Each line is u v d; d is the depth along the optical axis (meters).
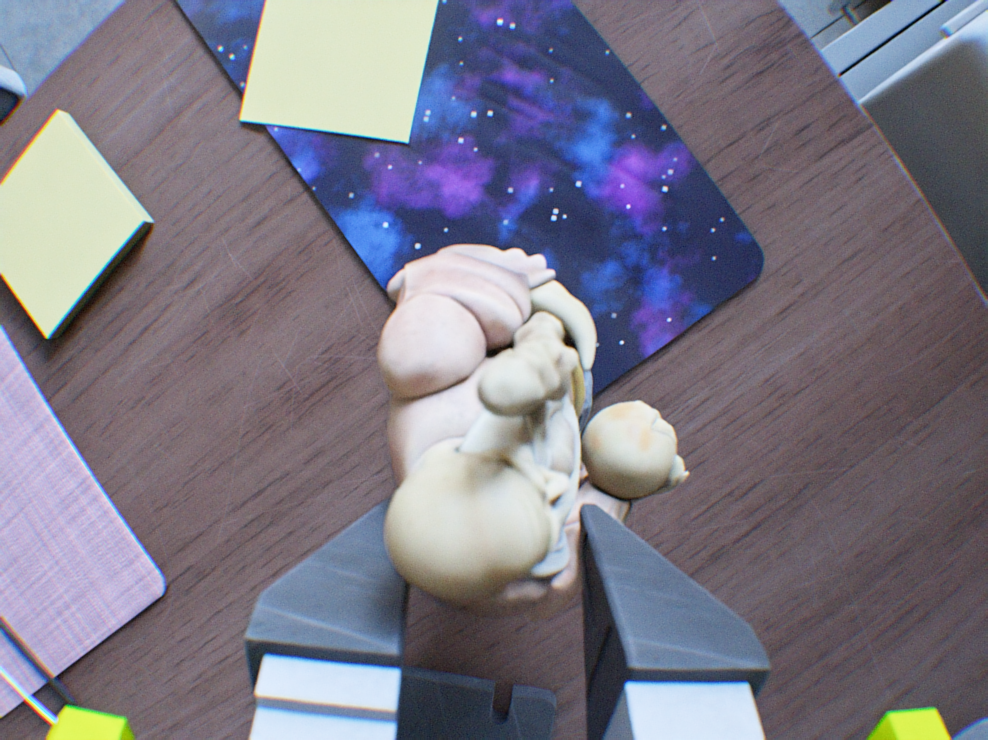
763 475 0.304
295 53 0.303
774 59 0.286
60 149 0.312
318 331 0.317
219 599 0.336
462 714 0.319
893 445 0.297
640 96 0.292
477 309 0.163
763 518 0.306
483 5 0.294
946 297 0.288
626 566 0.153
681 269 0.298
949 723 0.306
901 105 0.335
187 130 0.314
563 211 0.300
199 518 0.332
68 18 1.071
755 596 0.310
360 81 0.302
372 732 0.114
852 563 0.304
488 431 0.140
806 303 0.295
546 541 0.119
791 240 0.293
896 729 0.118
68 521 0.339
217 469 0.329
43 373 0.334
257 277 0.318
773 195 0.292
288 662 0.119
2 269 0.322
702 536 0.310
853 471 0.300
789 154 0.290
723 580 0.311
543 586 0.161
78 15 1.068
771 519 0.306
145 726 0.349
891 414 0.296
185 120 0.314
